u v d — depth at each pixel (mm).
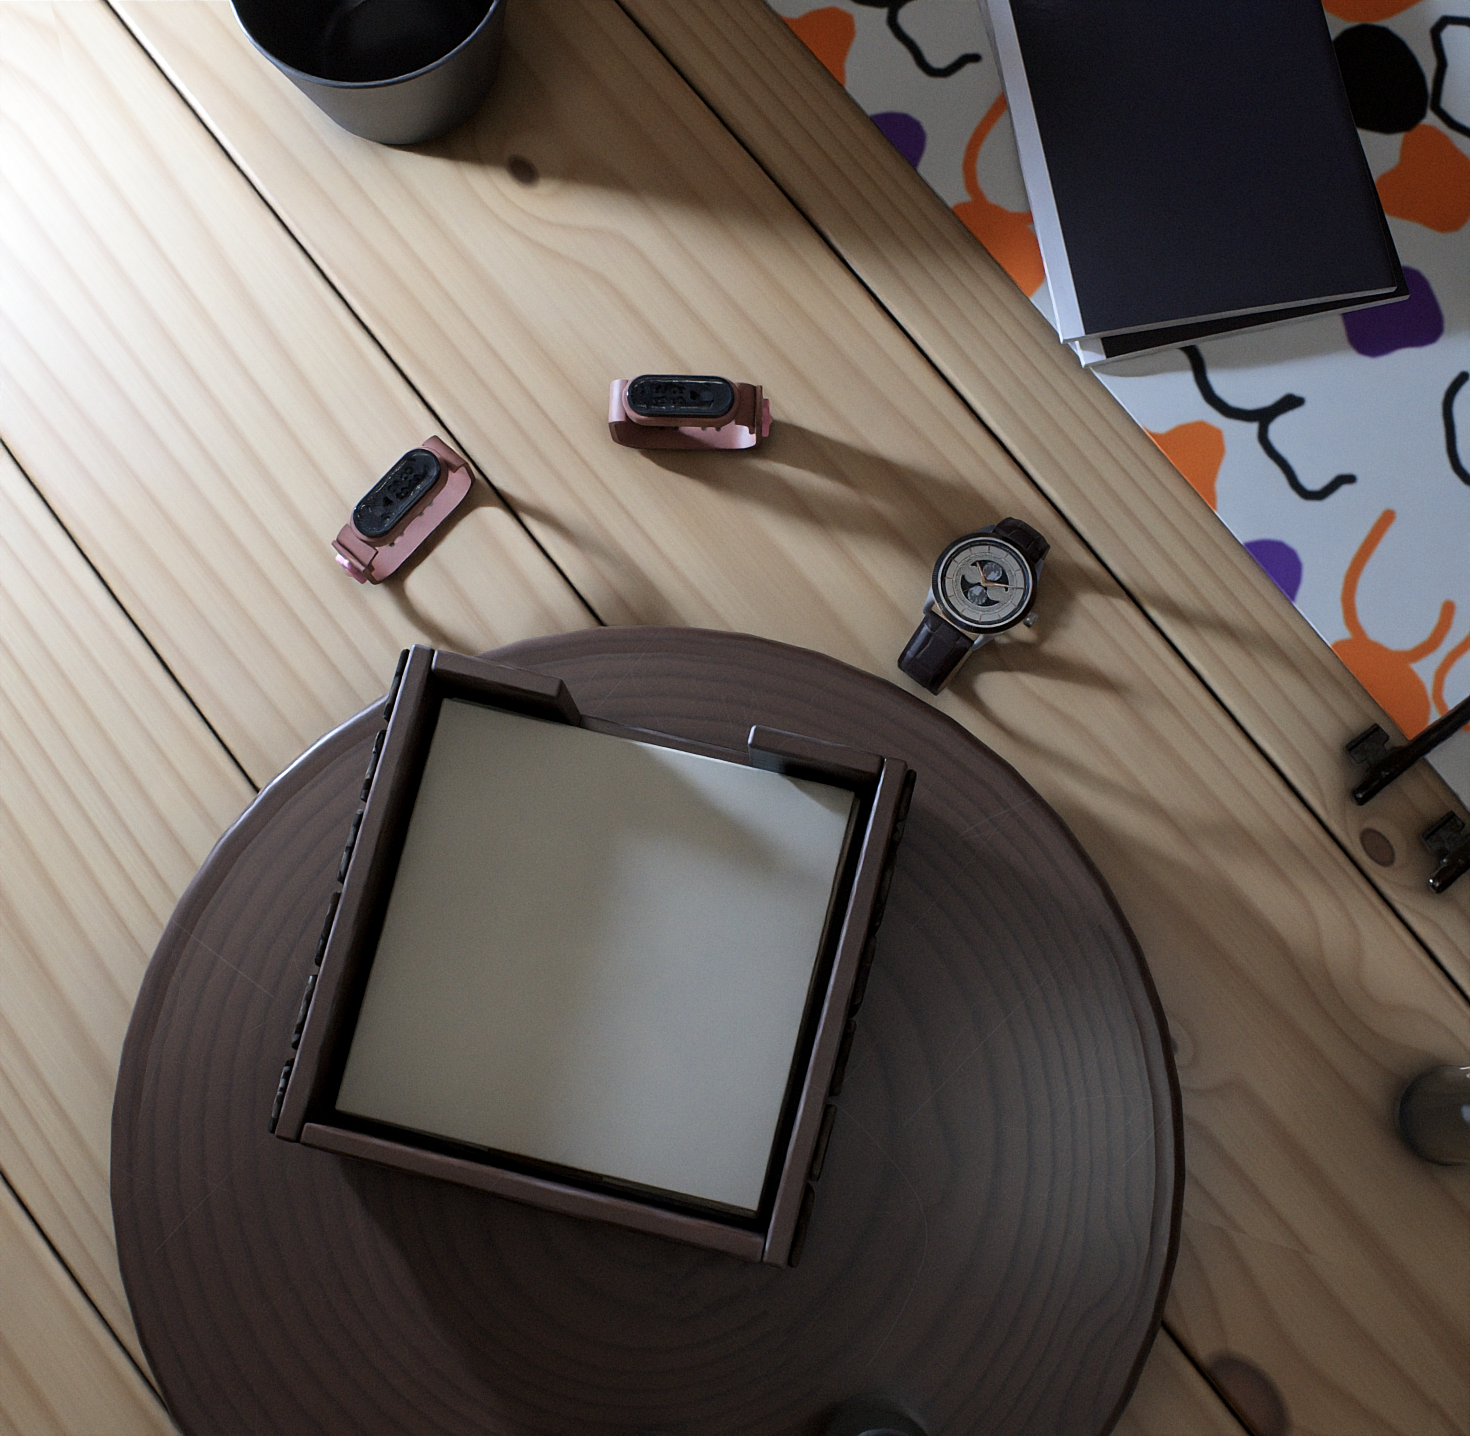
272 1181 809
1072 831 867
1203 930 858
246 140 933
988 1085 811
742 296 914
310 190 928
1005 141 922
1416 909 858
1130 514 892
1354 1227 834
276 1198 808
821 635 885
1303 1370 824
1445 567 881
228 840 834
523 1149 754
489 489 900
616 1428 789
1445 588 880
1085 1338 792
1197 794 869
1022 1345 792
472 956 768
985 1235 800
